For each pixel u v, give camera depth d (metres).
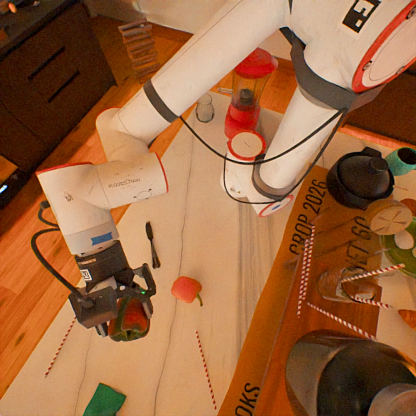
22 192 2.029
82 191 0.325
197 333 0.624
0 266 1.761
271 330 0.630
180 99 0.361
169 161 0.868
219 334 0.628
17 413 0.560
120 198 0.353
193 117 0.961
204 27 0.323
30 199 1.999
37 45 1.693
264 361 0.600
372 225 0.664
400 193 0.807
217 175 0.841
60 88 2.032
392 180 0.721
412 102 1.846
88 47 2.073
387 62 0.248
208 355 0.608
